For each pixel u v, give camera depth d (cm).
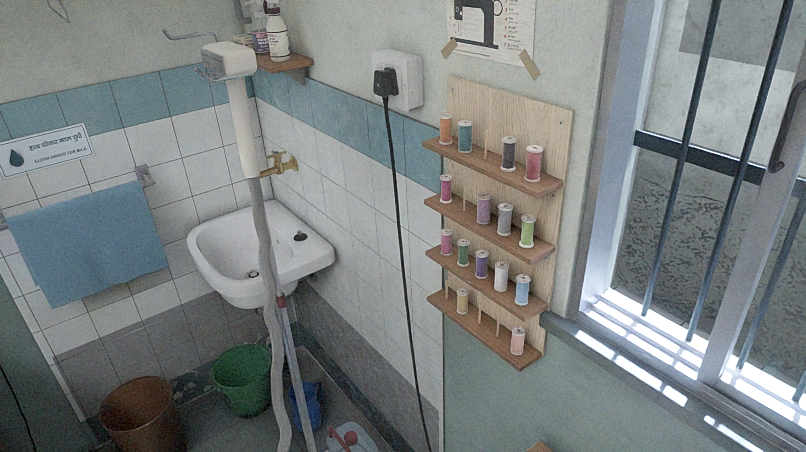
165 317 202.0
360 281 169.0
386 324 164.0
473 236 111.9
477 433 141.9
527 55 84.5
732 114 224.3
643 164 268.1
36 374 180.4
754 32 206.4
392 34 112.0
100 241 167.9
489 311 116.5
